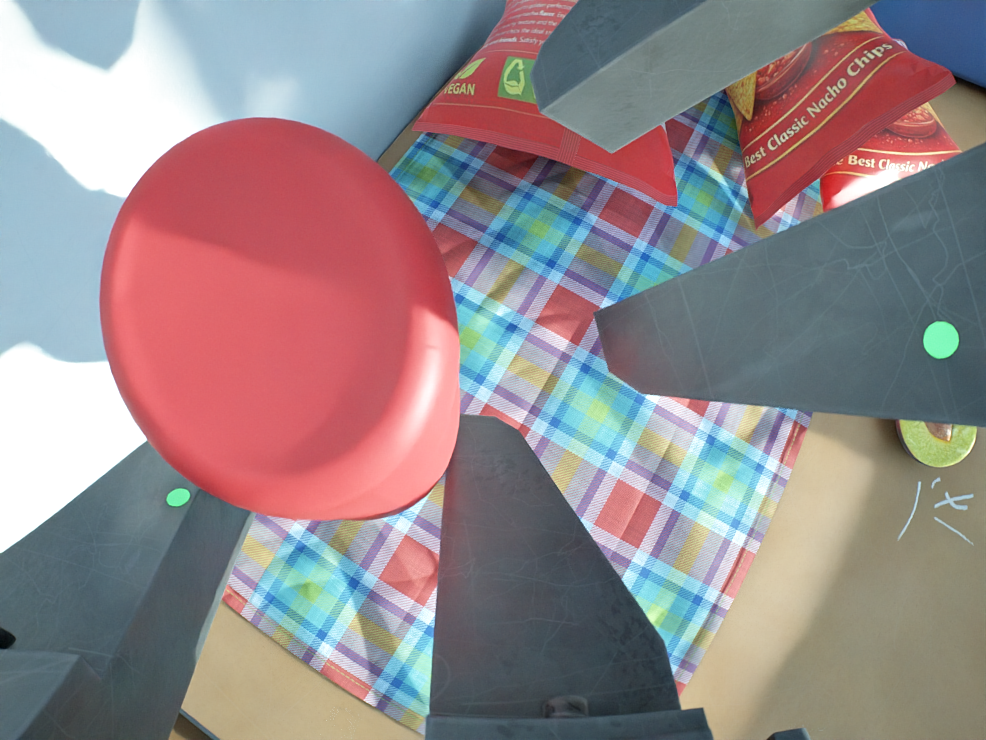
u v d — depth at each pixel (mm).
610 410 259
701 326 72
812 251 61
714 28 76
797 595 231
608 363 83
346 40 237
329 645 225
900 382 52
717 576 235
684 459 252
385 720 216
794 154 246
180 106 171
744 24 75
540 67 95
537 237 287
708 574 235
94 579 67
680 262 283
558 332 271
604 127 103
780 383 64
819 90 212
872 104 197
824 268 59
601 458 252
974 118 331
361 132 299
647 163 241
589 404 260
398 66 292
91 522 77
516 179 298
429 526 243
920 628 222
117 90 142
